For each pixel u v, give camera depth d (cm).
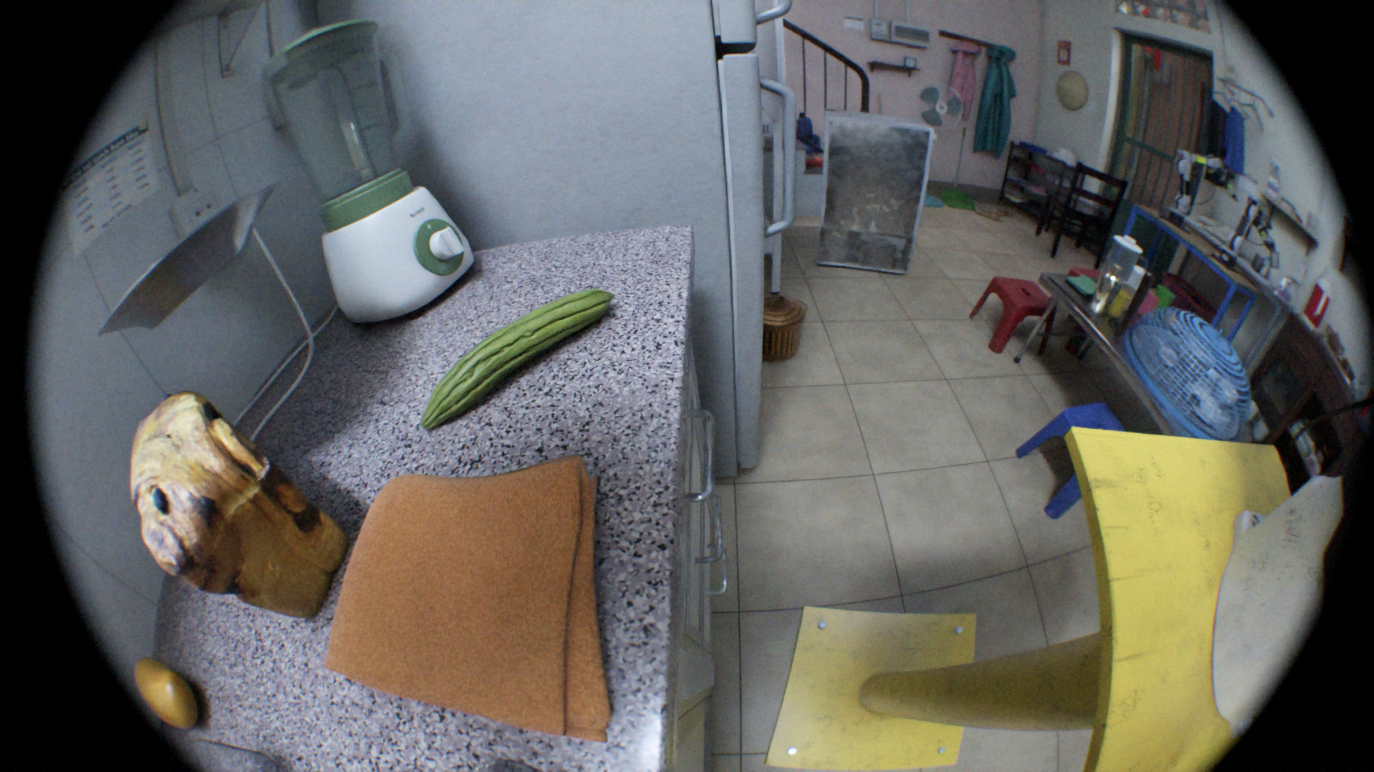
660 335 32.5
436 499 19.7
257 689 8.5
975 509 97.2
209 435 10.6
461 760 9.8
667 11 32.6
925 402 129.5
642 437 24.9
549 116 43.1
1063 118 198.5
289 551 13.9
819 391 137.8
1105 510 13.3
